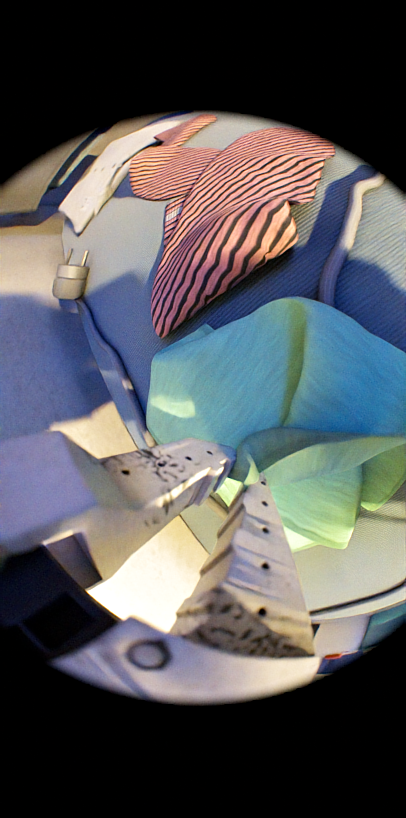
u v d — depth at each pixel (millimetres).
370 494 51
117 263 110
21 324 141
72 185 252
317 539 56
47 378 150
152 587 115
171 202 66
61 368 166
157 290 82
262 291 64
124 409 145
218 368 71
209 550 133
